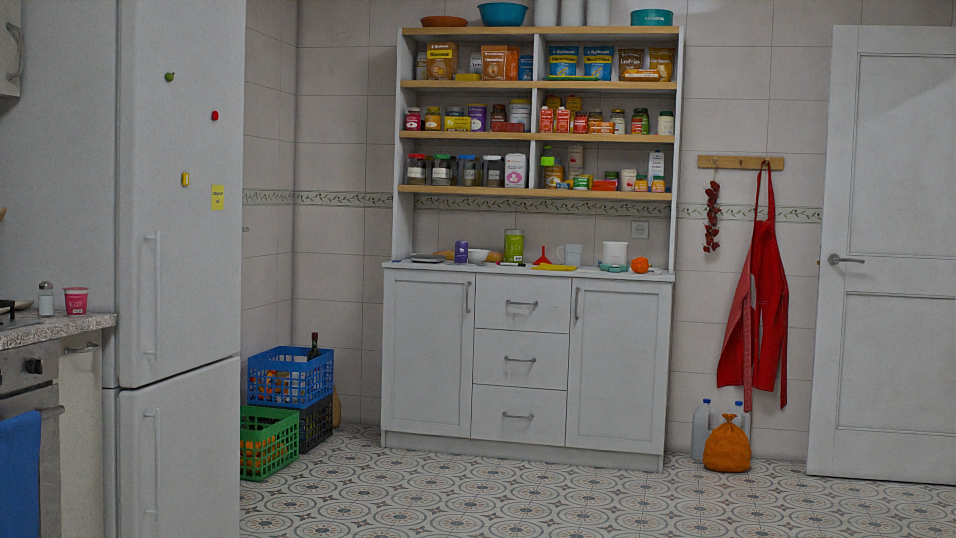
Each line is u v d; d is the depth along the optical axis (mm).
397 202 4462
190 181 2580
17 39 2331
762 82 4333
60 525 2178
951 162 3976
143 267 2371
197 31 2572
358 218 4822
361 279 4842
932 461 4068
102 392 2378
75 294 2242
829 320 4109
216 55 2685
